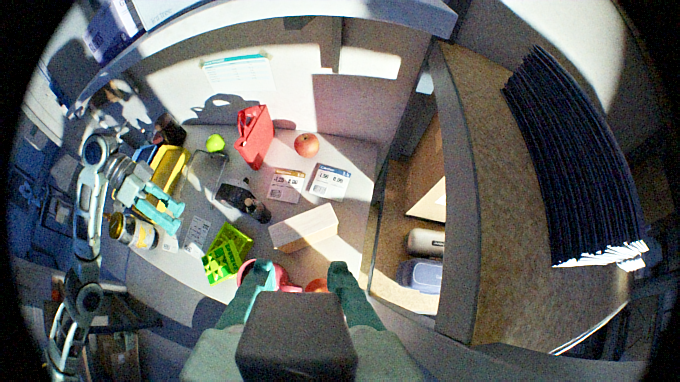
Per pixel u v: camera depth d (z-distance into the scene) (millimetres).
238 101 441
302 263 415
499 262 96
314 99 421
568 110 76
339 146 523
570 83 63
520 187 116
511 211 108
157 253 384
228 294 376
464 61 183
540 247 100
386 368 52
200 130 532
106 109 366
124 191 174
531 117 123
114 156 152
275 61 321
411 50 259
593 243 57
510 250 98
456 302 105
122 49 91
